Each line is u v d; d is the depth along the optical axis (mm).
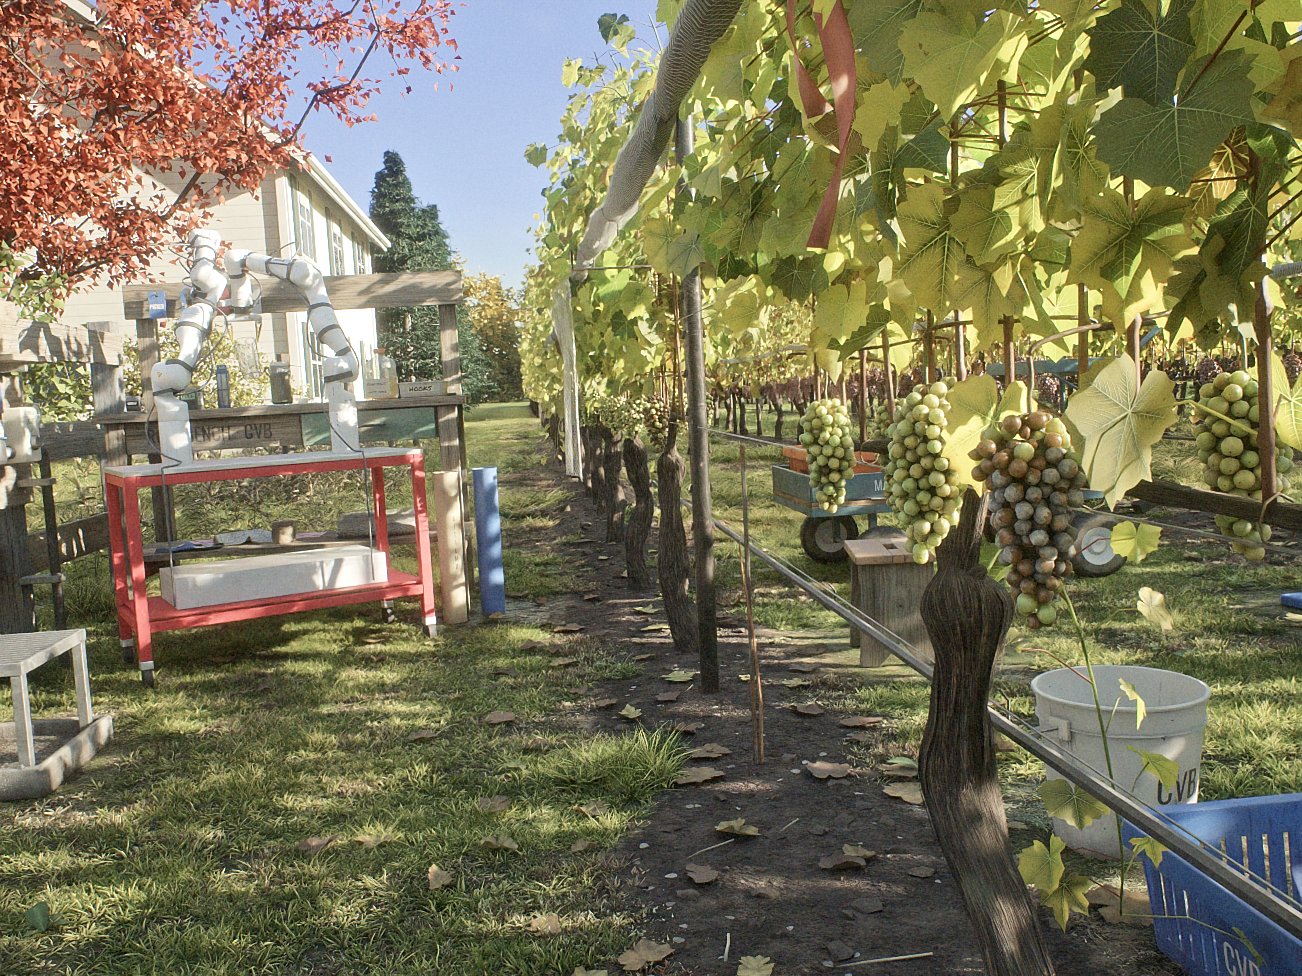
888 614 3298
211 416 4326
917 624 3295
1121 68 406
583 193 3708
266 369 19226
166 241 14993
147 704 3289
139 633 3488
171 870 2075
